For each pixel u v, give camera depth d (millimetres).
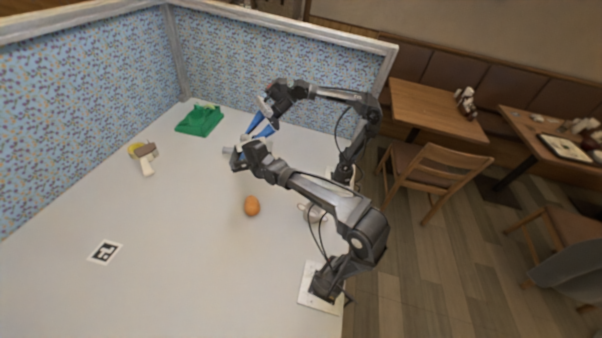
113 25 874
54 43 713
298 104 1281
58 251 722
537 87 2361
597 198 2514
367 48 973
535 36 2192
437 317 1426
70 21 706
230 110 1387
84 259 718
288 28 993
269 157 619
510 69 2324
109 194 884
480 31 2260
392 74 2558
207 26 1106
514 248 1879
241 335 646
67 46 748
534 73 2318
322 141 1313
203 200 928
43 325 598
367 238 431
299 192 542
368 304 1418
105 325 617
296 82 788
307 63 1115
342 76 1118
